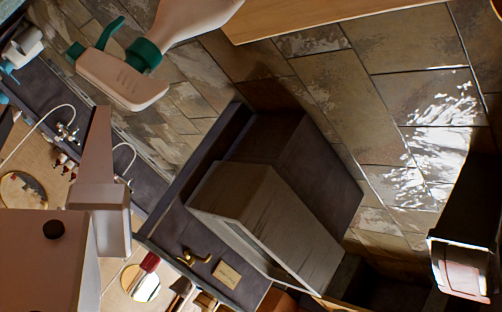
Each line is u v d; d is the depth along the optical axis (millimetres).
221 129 2226
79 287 91
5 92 3388
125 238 128
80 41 2829
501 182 1408
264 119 2231
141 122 3504
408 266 2916
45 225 100
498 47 1135
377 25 1364
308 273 2046
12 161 3634
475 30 1142
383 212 2449
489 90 1289
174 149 3597
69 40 2921
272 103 2153
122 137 4213
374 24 1368
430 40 1281
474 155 1568
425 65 1380
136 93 368
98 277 121
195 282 2109
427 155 1777
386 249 2878
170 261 2007
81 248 100
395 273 3175
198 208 1964
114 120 3896
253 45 1838
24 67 3540
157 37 385
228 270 2262
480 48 1182
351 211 2318
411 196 2128
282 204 1903
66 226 104
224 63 2087
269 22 506
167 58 2356
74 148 3912
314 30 1556
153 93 375
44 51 3437
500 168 1453
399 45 1380
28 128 3731
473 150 1572
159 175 4553
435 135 1643
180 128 3124
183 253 2081
